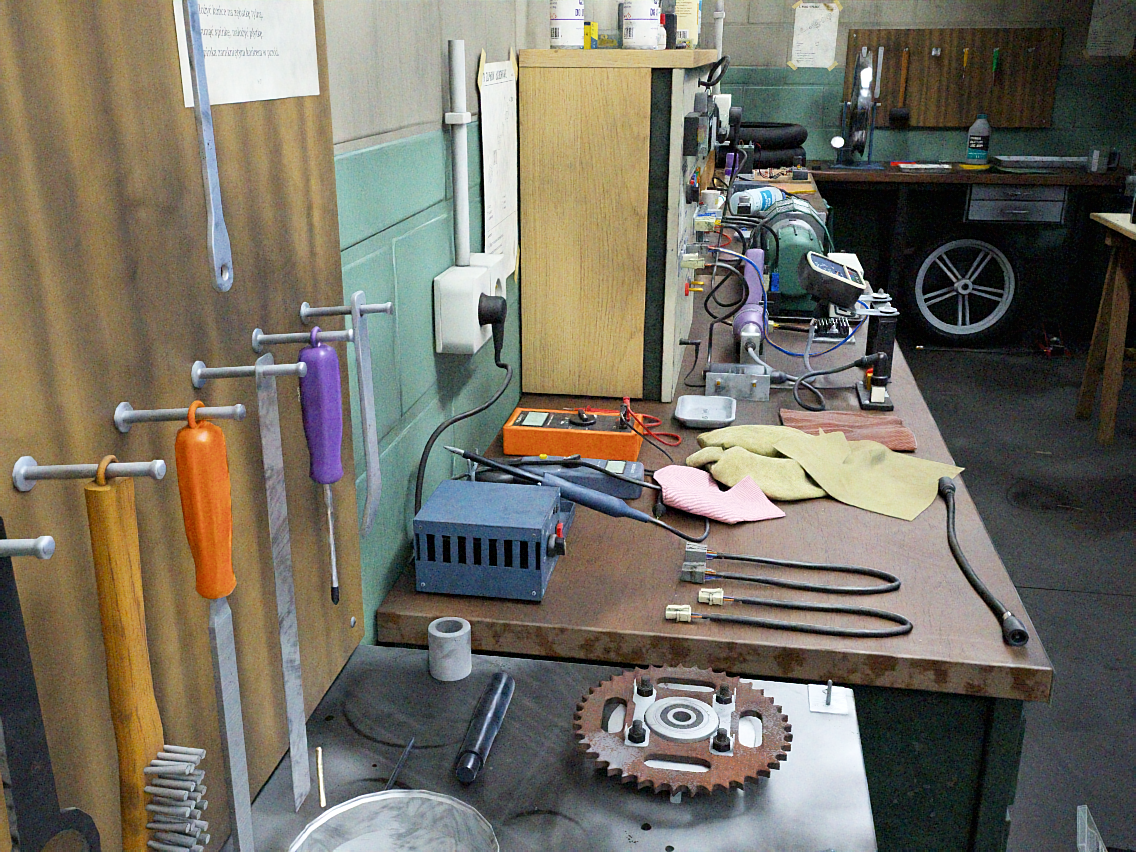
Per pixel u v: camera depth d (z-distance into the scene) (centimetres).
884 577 115.5
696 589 113.3
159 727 56.4
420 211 118.0
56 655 55.3
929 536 126.0
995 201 507.2
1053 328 578.2
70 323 54.8
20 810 45.6
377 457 87.2
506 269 159.5
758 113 567.0
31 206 51.4
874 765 107.4
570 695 96.4
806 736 90.9
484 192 146.5
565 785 84.7
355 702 95.3
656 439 150.4
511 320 167.8
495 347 128.3
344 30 93.6
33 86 51.2
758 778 79.8
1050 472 383.3
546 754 88.3
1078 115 543.8
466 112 125.1
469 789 84.2
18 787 45.4
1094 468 387.2
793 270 223.9
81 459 56.4
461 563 109.7
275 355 78.9
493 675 95.4
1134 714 244.3
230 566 61.8
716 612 108.7
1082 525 340.1
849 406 171.9
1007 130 551.2
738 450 139.2
